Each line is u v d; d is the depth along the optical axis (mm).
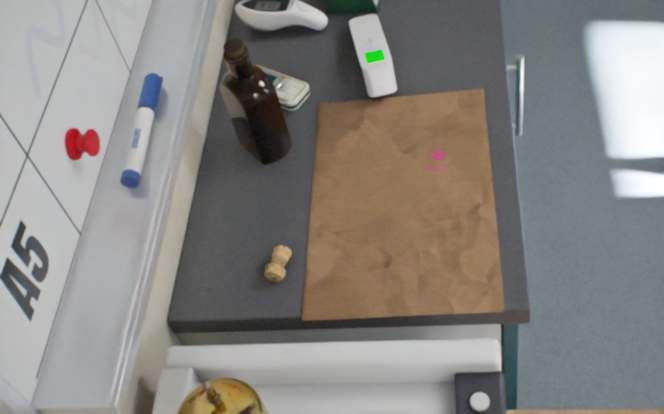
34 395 628
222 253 989
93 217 733
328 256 957
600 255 1938
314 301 921
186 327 950
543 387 1761
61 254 681
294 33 1222
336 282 933
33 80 651
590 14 2457
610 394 1726
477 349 779
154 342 907
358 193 1008
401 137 1053
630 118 2181
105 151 774
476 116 1052
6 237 602
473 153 1015
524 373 1788
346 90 1127
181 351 835
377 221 976
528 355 1813
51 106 677
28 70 645
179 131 778
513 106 2281
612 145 2135
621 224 1981
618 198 2029
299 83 1126
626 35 2375
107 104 783
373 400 809
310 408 815
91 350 645
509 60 2396
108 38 794
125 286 678
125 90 827
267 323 930
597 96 2249
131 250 701
